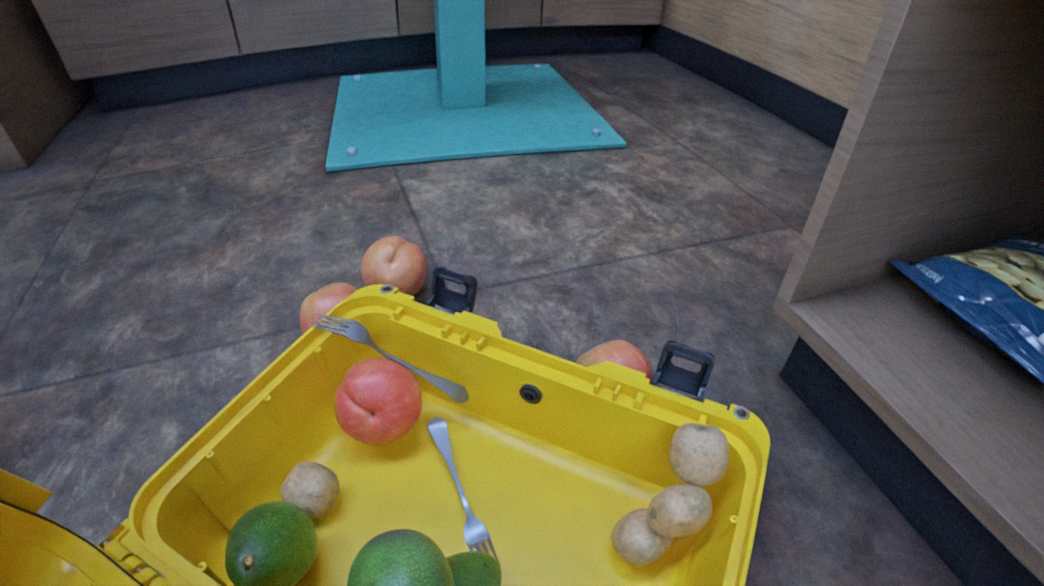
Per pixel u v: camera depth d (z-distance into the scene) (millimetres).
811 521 466
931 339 484
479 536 445
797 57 1185
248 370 590
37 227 822
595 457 497
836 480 499
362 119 1137
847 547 445
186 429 524
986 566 391
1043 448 384
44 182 952
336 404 476
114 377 573
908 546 443
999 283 444
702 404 433
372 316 524
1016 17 370
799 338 562
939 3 334
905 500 461
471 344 492
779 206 922
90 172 984
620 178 971
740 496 383
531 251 782
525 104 1222
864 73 373
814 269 495
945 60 373
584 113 1189
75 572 285
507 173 971
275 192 908
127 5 1095
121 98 1262
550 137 1073
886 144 414
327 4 1262
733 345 644
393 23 1353
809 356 553
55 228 819
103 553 299
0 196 908
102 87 1228
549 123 1133
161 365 590
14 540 266
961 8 344
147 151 1057
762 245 819
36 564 277
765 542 451
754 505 361
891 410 420
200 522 397
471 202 886
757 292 726
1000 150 488
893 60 354
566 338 646
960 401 423
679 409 433
